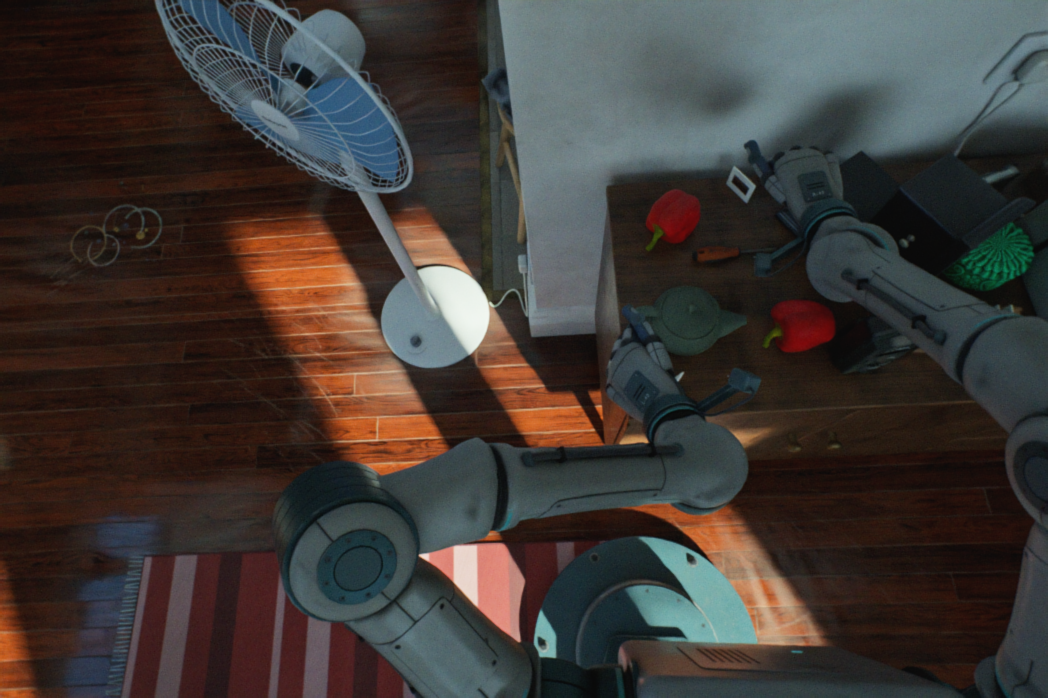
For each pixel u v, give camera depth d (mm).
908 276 603
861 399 924
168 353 1897
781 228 1026
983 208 783
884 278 614
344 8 2309
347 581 402
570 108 928
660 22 782
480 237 1947
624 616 1426
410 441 1750
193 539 1704
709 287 1002
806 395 933
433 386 1798
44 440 1833
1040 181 991
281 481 1739
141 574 1678
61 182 2142
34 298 1997
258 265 1975
